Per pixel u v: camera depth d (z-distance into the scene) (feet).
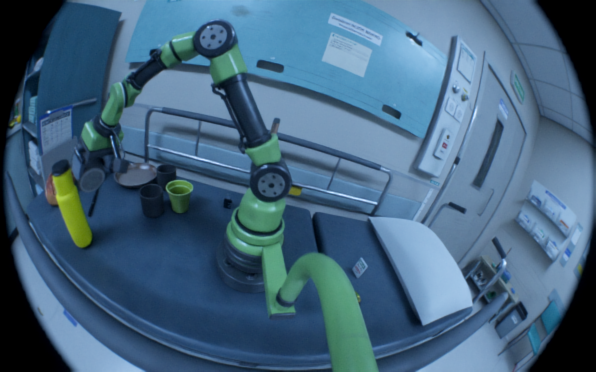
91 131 0.538
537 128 2.765
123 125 2.294
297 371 0.271
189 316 0.873
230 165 2.575
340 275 0.400
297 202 3.289
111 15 0.926
